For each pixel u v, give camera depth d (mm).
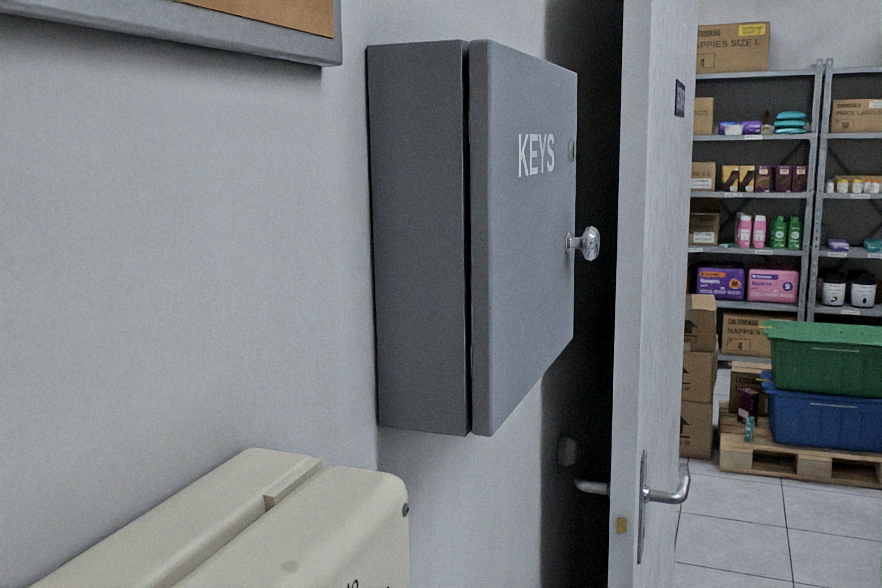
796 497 3324
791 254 4858
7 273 282
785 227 4904
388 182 549
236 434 420
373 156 550
